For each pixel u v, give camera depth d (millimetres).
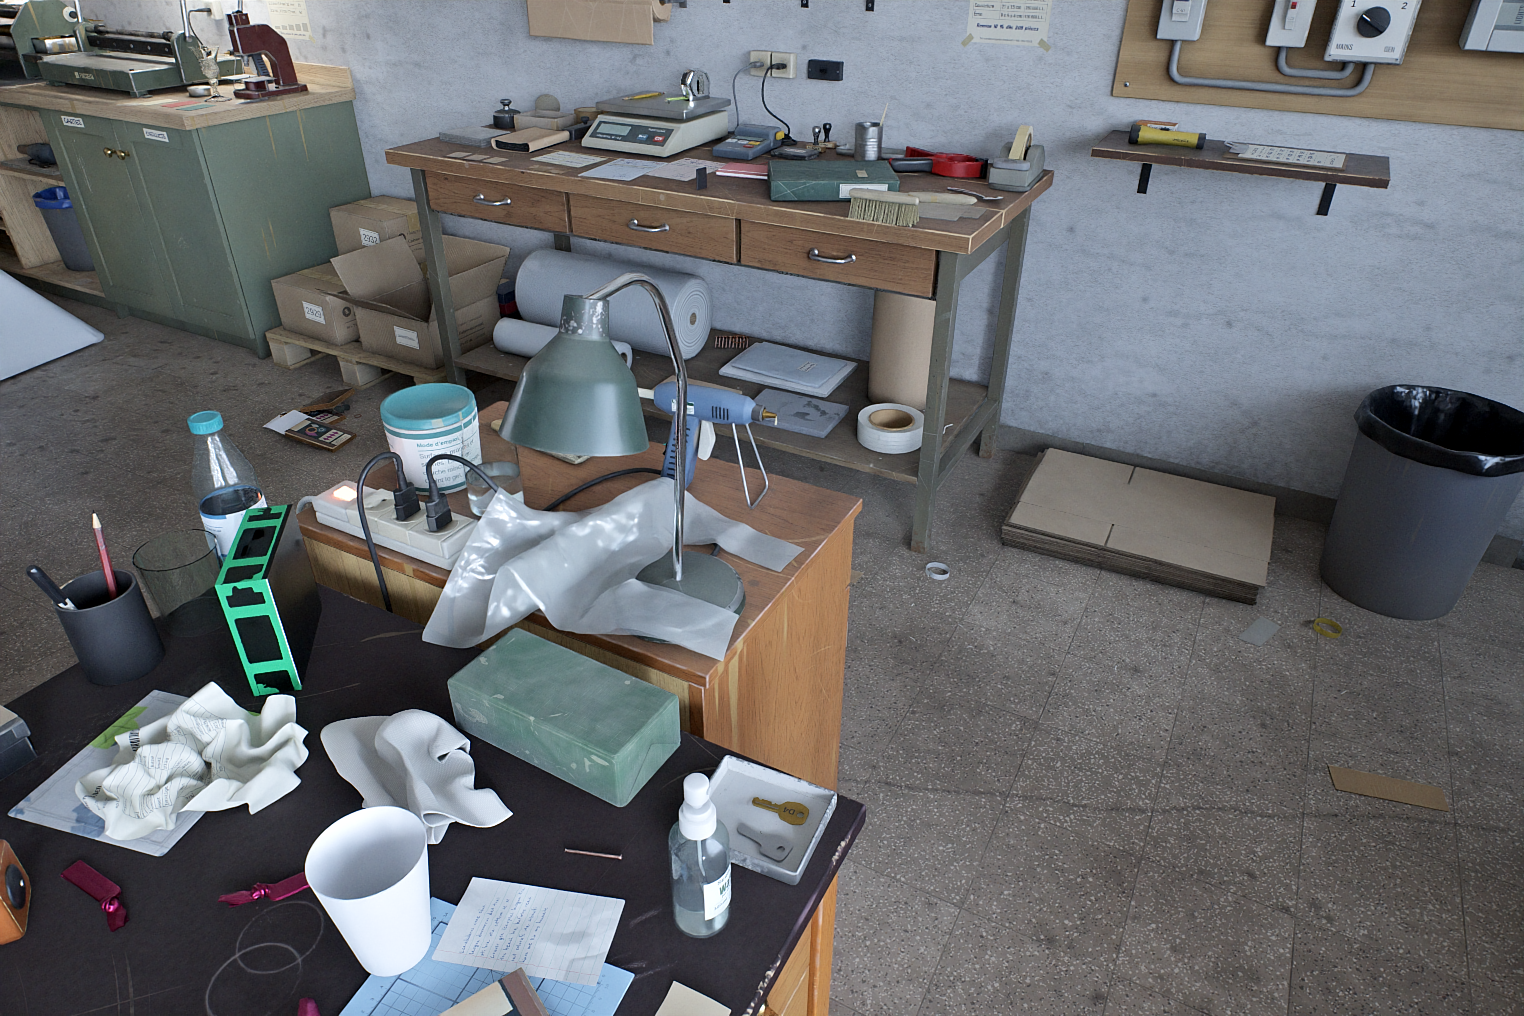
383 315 3198
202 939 745
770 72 2808
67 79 3511
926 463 2407
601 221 2536
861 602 2365
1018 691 2101
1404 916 1638
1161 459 2820
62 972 721
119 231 3618
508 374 2961
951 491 2819
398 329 3193
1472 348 2332
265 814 847
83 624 942
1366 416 2226
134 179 3415
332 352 3342
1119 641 2247
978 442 3068
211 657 1022
